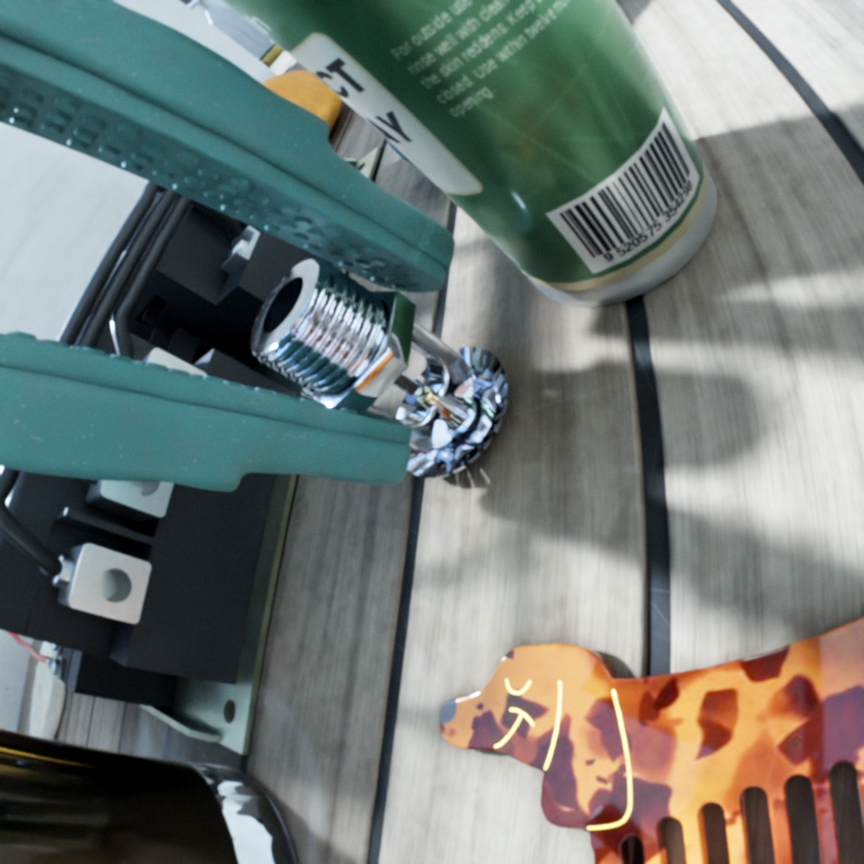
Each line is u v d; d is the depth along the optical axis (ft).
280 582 0.444
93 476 0.168
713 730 0.175
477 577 0.305
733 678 0.179
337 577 0.394
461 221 0.486
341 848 0.277
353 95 0.224
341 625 0.368
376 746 0.300
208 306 0.562
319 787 0.313
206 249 0.562
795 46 0.281
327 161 0.223
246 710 0.391
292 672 0.383
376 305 0.279
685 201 0.263
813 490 0.196
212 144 0.182
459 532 0.330
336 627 0.371
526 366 0.350
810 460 0.202
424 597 0.326
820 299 0.223
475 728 0.249
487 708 0.250
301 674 0.375
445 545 0.333
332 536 0.419
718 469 0.233
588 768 0.202
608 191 0.245
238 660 0.426
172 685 0.487
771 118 0.280
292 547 0.453
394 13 0.170
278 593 0.439
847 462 0.189
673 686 0.195
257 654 0.413
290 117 0.204
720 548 0.217
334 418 0.257
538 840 0.206
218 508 0.453
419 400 0.344
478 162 0.239
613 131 0.221
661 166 0.243
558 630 0.255
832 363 0.209
